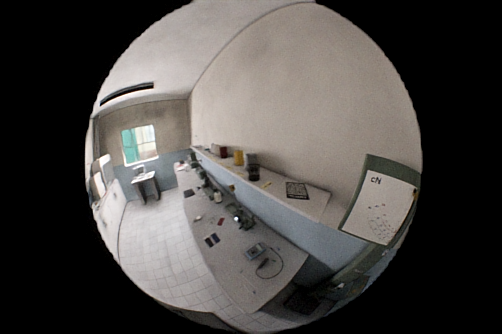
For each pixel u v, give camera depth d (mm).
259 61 653
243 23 533
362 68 227
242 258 697
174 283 684
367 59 173
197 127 2314
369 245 286
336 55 294
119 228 1017
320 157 531
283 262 645
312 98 483
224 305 573
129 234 1090
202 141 2176
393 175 195
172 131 2868
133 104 1726
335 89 379
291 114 603
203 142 2128
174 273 855
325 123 470
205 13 288
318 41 316
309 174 602
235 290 434
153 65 782
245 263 655
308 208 424
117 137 1587
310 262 679
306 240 693
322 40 296
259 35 555
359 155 373
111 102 797
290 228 804
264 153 855
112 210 995
